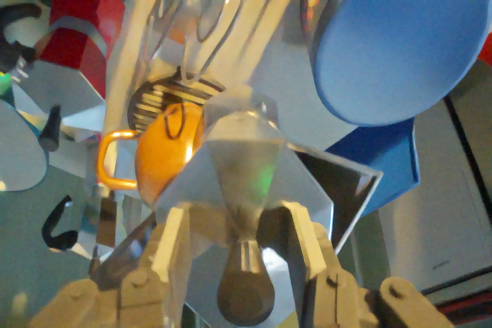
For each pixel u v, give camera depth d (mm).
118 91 431
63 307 75
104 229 456
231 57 401
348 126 520
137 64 398
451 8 247
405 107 352
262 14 354
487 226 1124
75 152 532
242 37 378
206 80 404
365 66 303
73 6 272
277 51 396
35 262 1236
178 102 432
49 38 243
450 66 301
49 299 1223
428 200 1370
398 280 84
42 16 325
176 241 106
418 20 259
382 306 79
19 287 1151
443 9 248
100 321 79
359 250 2213
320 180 162
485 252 1106
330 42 280
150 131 392
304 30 331
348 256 2273
